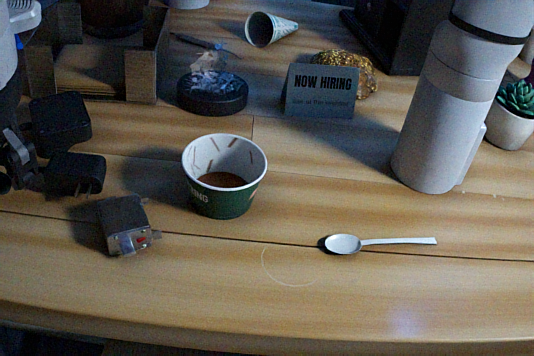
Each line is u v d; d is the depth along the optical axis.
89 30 0.804
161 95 0.702
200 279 0.482
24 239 0.484
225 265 0.498
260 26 0.865
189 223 0.533
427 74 0.545
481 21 0.462
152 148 0.615
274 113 0.703
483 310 0.490
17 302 0.431
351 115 0.715
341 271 0.511
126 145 0.614
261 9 0.964
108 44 0.795
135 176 0.575
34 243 0.483
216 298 0.468
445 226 0.578
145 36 0.761
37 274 0.456
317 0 3.768
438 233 0.568
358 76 0.691
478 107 0.530
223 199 0.514
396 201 0.600
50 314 0.440
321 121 0.703
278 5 0.990
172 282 0.474
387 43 0.879
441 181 0.603
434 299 0.496
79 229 0.506
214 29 0.874
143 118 0.658
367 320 0.469
